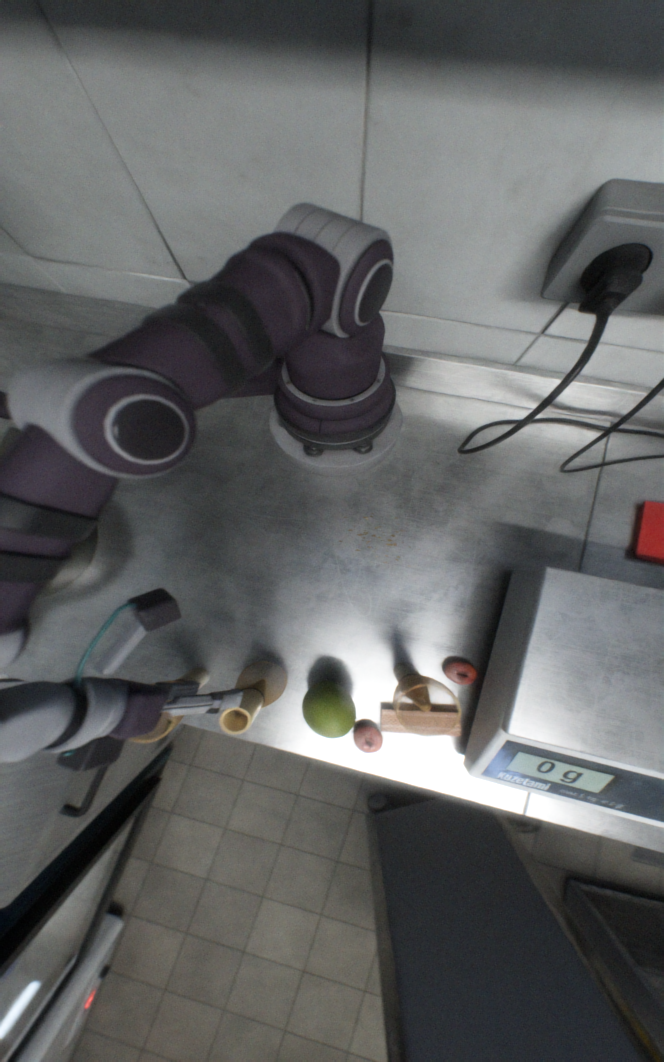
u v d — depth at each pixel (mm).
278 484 455
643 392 387
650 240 218
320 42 188
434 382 452
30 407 127
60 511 137
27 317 512
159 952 1073
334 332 224
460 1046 527
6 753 150
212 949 1070
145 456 142
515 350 382
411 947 674
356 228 182
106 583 435
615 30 164
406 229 277
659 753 295
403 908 752
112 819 842
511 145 213
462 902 735
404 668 378
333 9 176
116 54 210
